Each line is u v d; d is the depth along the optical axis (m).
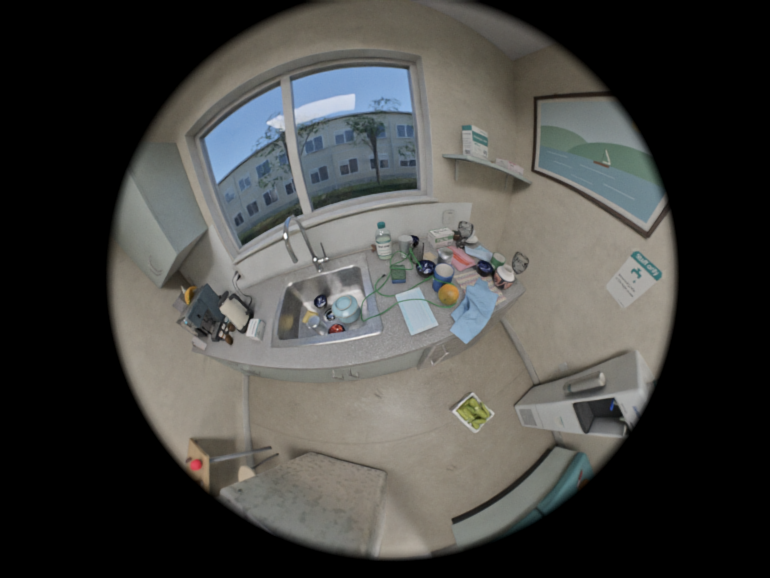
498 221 0.951
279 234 0.591
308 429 0.543
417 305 0.518
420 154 0.571
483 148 0.406
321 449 0.393
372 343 0.439
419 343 0.427
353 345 0.436
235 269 0.558
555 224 0.447
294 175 0.469
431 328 0.461
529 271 0.823
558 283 0.510
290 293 0.681
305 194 0.565
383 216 0.726
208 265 0.392
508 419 0.436
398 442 0.540
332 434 0.561
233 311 0.365
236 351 0.328
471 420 0.535
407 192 0.725
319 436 0.511
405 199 0.687
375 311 0.527
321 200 3.590
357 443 0.520
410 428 0.648
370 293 0.581
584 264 0.253
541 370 0.550
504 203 0.829
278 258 0.676
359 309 0.691
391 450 0.473
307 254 0.736
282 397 0.743
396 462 0.362
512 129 0.332
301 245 0.686
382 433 0.620
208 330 0.330
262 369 0.496
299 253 0.712
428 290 0.581
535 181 0.470
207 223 0.258
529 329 0.830
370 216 0.706
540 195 0.487
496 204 0.825
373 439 0.567
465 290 0.557
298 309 0.722
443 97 0.253
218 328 0.358
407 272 0.666
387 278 0.641
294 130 0.287
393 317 0.507
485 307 0.470
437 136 0.452
